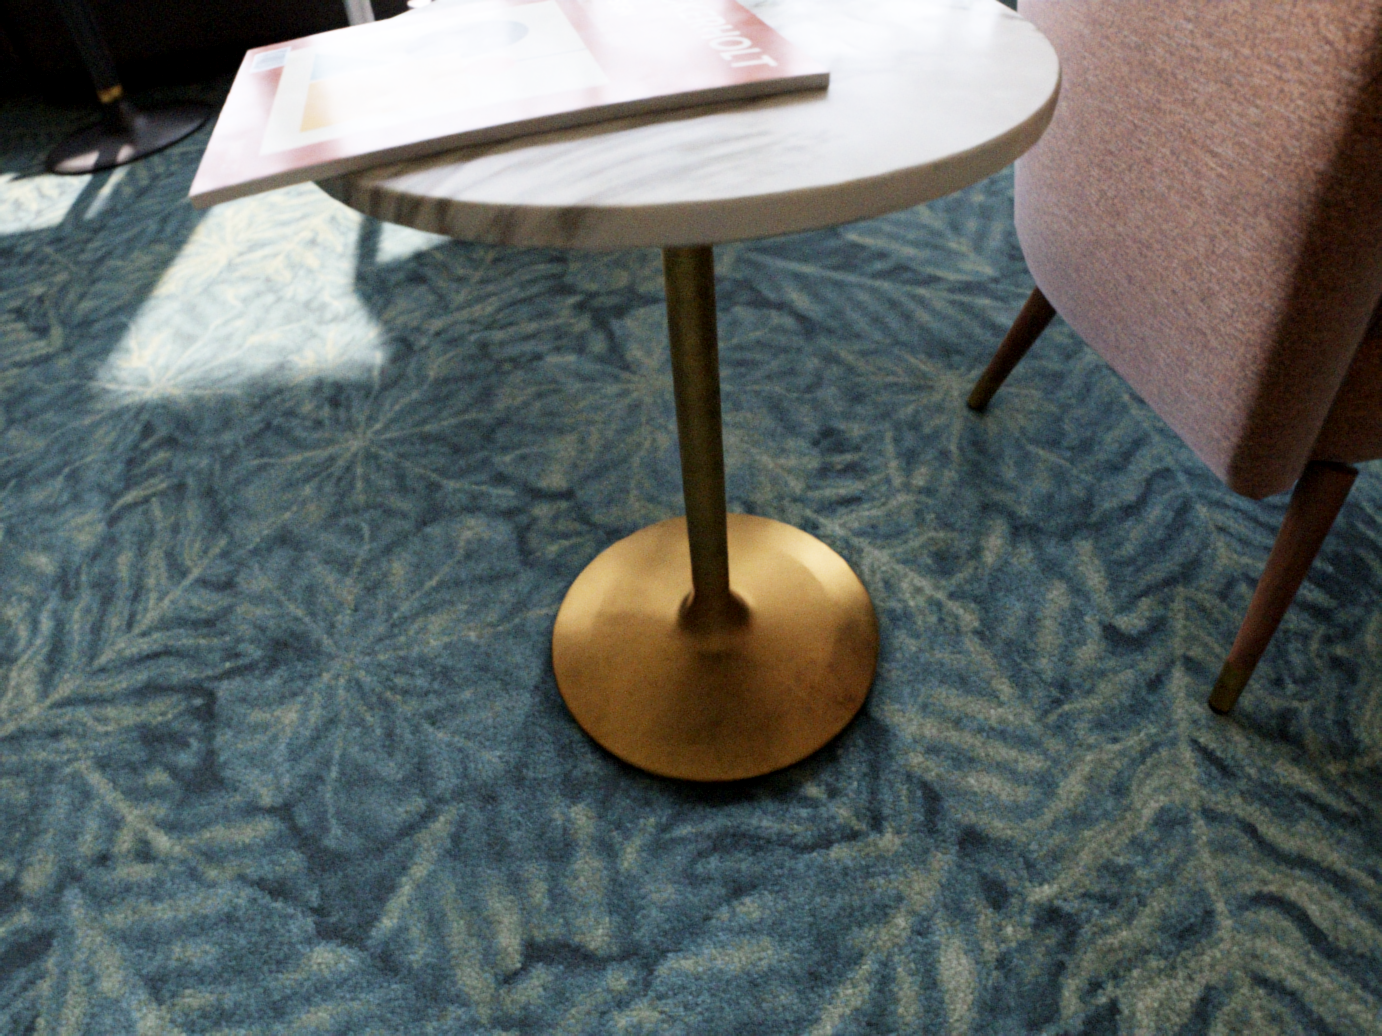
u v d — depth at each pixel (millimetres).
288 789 730
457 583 889
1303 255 452
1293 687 740
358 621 860
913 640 812
